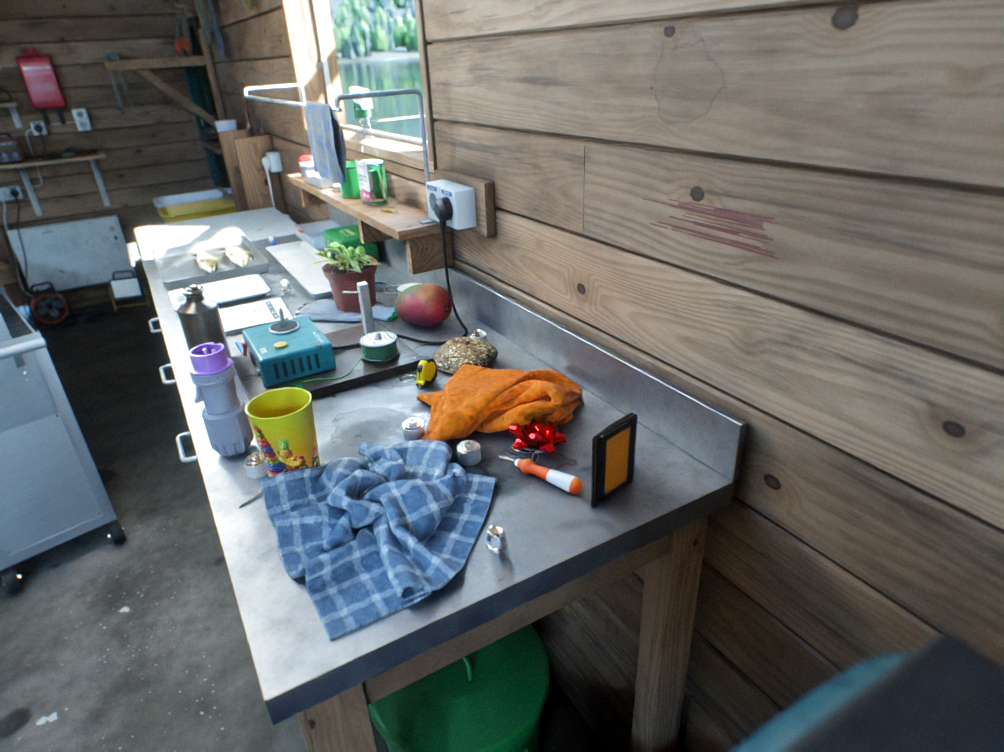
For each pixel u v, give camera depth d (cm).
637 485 81.2
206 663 167.1
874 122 55.9
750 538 83.2
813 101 60.1
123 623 180.9
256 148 264.0
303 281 163.5
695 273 80.2
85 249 407.2
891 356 60.2
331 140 124.5
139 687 161.8
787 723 24.6
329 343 110.1
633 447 78.9
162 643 173.7
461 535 74.0
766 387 74.1
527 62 97.5
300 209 256.3
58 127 384.6
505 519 76.8
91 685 163.1
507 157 109.9
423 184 145.8
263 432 77.5
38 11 360.5
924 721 21.8
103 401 304.2
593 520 75.7
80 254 407.0
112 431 278.2
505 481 83.5
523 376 98.2
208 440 97.0
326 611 65.0
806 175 62.8
